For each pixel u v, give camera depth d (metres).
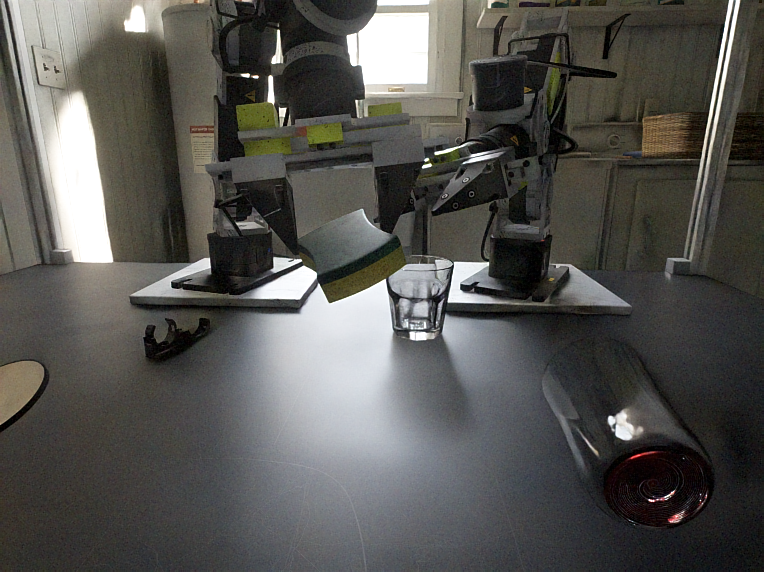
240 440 0.361
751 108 2.310
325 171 1.936
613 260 1.841
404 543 0.265
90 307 0.674
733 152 1.759
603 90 2.331
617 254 1.834
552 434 0.369
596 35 2.268
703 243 0.850
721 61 0.782
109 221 1.821
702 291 0.758
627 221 1.798
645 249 1.748
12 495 0.302
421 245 2.601
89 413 0.398
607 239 1.812
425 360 0.502
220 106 0.625
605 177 1.749
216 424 0.382
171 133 2.279
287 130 0.373
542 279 0.735
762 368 0.484
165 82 2.215
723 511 0.290
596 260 1.837
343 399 0.421
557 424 0.383
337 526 0.277
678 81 2.299
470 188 0.411
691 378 0.462
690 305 0.687
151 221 2.117
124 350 0.526
